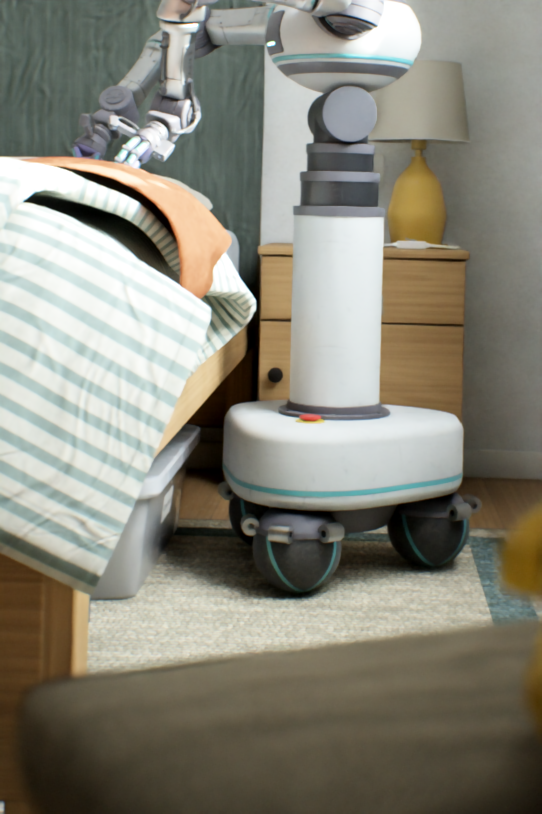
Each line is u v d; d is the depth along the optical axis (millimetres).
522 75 3395
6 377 1248
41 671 1312
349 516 2374
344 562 2530
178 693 406
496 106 3399
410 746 362
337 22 2253
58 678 428
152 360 1316
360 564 2518
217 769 351
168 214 1531
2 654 1311
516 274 3409
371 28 2259
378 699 398
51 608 1311
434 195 3227
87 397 1277
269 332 3029
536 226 3404
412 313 3018
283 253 3019
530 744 363
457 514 2432
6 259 1286
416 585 2386
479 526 2878
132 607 2216
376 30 2338
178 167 3344
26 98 3351
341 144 2404
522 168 3401
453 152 3405
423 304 3017
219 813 327
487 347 3416
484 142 3402
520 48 3394
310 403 2410
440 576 2450
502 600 2308
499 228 3407
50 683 427
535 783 339
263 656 441
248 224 3352
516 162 3401
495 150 3402
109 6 3344
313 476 2263
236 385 3286
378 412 2426
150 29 3340
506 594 2345
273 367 3031
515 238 3407
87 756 370
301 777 344
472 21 3395
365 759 354
